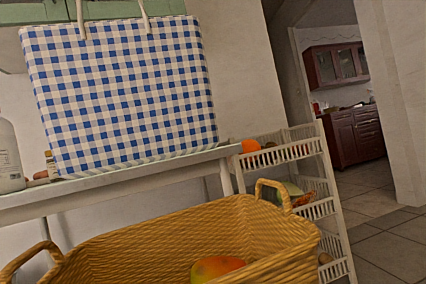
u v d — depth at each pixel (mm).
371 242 1118
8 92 853
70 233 878
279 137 1153
